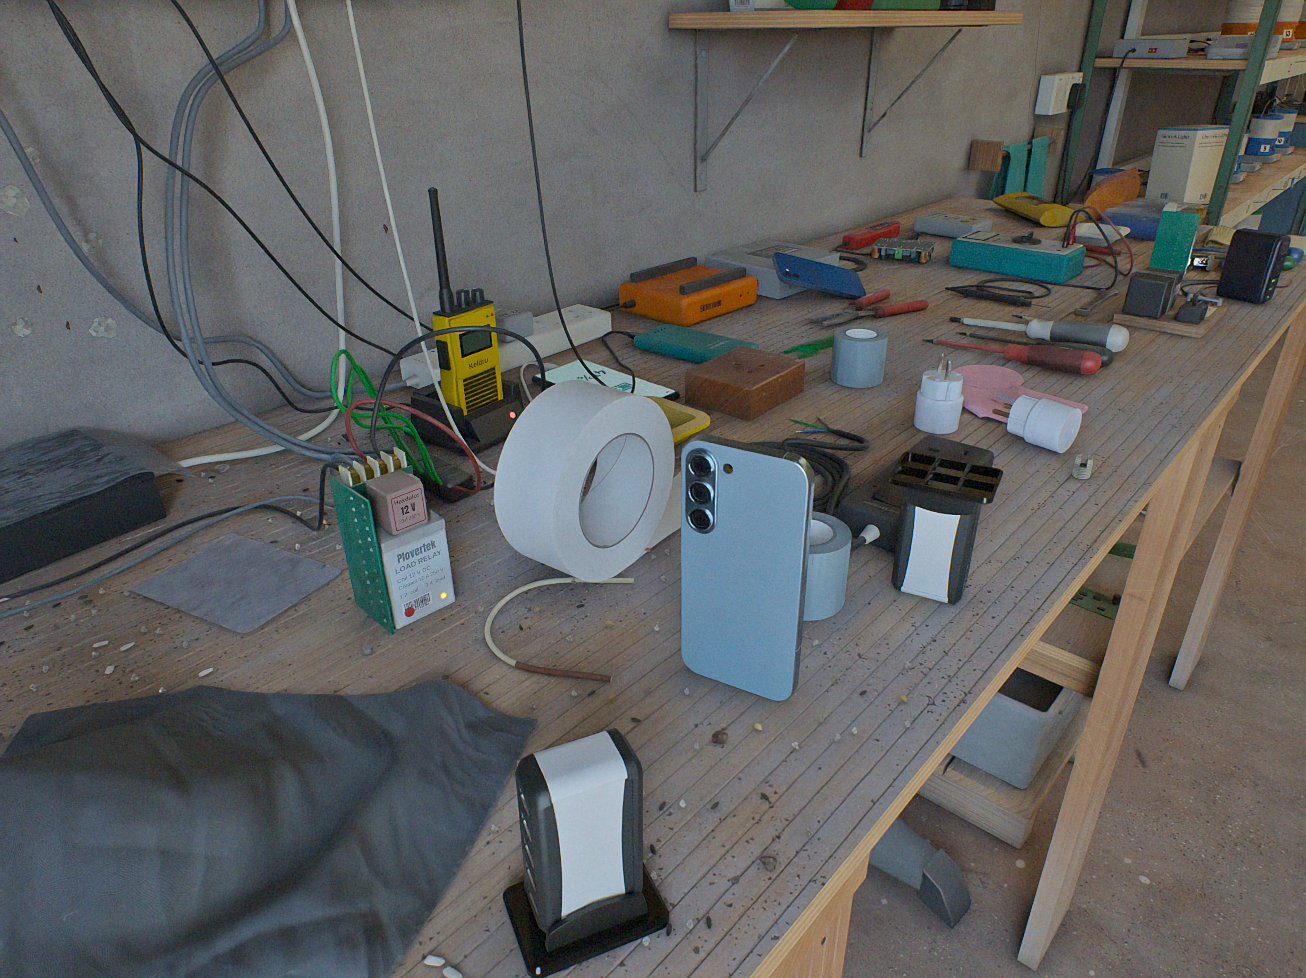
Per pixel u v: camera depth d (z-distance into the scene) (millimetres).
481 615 570
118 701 497
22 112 661
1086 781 1118
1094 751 1095
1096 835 1509
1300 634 1995
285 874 394
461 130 949
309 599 588
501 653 530
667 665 524
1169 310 1102
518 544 573
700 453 444
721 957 360
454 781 438
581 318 1044
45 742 467
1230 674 1876
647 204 1201
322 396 901
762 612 470
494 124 979
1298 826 1522
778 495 434
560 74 1025
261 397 872
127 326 761
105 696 504
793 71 1355
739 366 880
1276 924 1358
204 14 732
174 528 669
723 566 470
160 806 373
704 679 513
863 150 1569
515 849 409
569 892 351
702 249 1320
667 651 536
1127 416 846
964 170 1915
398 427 678
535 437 543
